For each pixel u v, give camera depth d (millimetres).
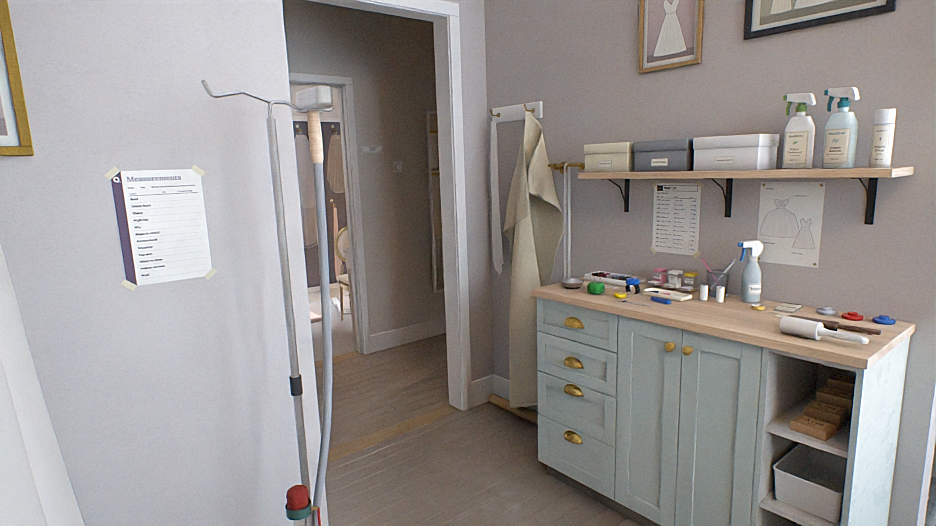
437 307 4728
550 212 2845
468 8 2942
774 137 1904
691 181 2231
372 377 3836
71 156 1320
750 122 2023
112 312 1413
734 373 1749
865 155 1766
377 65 4091
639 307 2015
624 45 2378
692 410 1874
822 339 1601
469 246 3150
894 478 1830
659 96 2286
